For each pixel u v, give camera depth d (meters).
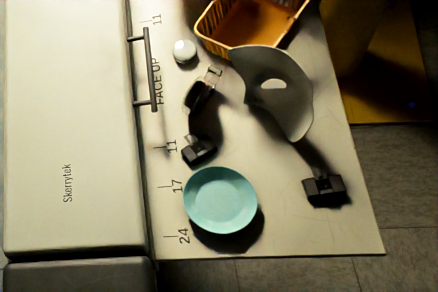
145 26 1.250
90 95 1.128
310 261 1.828
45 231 1.048
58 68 1.172
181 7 1.243
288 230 1.019
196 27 1.126
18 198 1.088
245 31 1.177
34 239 1.049
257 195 1.054
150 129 1.156
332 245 0.994
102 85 1.129
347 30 1.744
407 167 1.859
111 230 1.016
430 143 1.868
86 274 1.004
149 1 1.271
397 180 1.852
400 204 1.825
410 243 1.781
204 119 1.134
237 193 1.061
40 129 1.131
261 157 1.077
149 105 1.177
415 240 1.781
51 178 1.084
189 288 1.888
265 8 1.184
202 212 1.064
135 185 1.036
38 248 1.041
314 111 1.084
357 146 1.917
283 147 1.074
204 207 1.066
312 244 1.002
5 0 1.283
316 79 1.105
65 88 1.150
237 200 1.056
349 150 1.043
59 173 1.084
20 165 1.113
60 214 1.053
